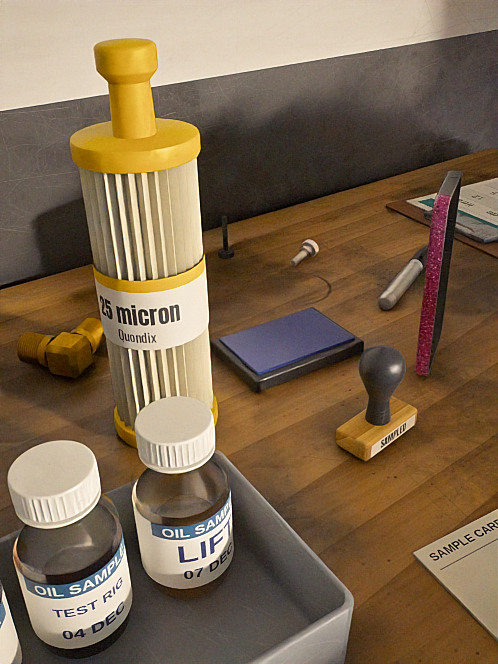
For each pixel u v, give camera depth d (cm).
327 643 32.2
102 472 47.6
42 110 69.5
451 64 100.8
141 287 42.6
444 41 98.2
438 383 55.5
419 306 66.5
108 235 41.8
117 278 43.4
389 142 99.9
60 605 32.4
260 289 70.5
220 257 77.2
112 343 46.9
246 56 80.6
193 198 42.3
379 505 44.2
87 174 40.3
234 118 83.0
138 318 43.8
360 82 92.2
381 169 101.2
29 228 73.6
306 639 31.0
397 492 45.2
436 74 99.9
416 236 81.0
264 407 53.4
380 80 94.1
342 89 90.9
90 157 39.0
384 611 37.5
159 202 40.6
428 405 53.1
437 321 60.9
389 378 45.5
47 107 69.7
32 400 55.1
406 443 49.3
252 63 81.4
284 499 44.9
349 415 52.3
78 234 77.2
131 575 39.6
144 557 37.2
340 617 31.8
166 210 41.0
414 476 46.4
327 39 86.3
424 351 54.3
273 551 38.1
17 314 67.4
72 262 78.1
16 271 74.7
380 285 70.5
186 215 42.2
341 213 88.0
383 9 89.5
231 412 53.0
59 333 64.0
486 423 51.0
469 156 106.8
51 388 56.4
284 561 37.2
